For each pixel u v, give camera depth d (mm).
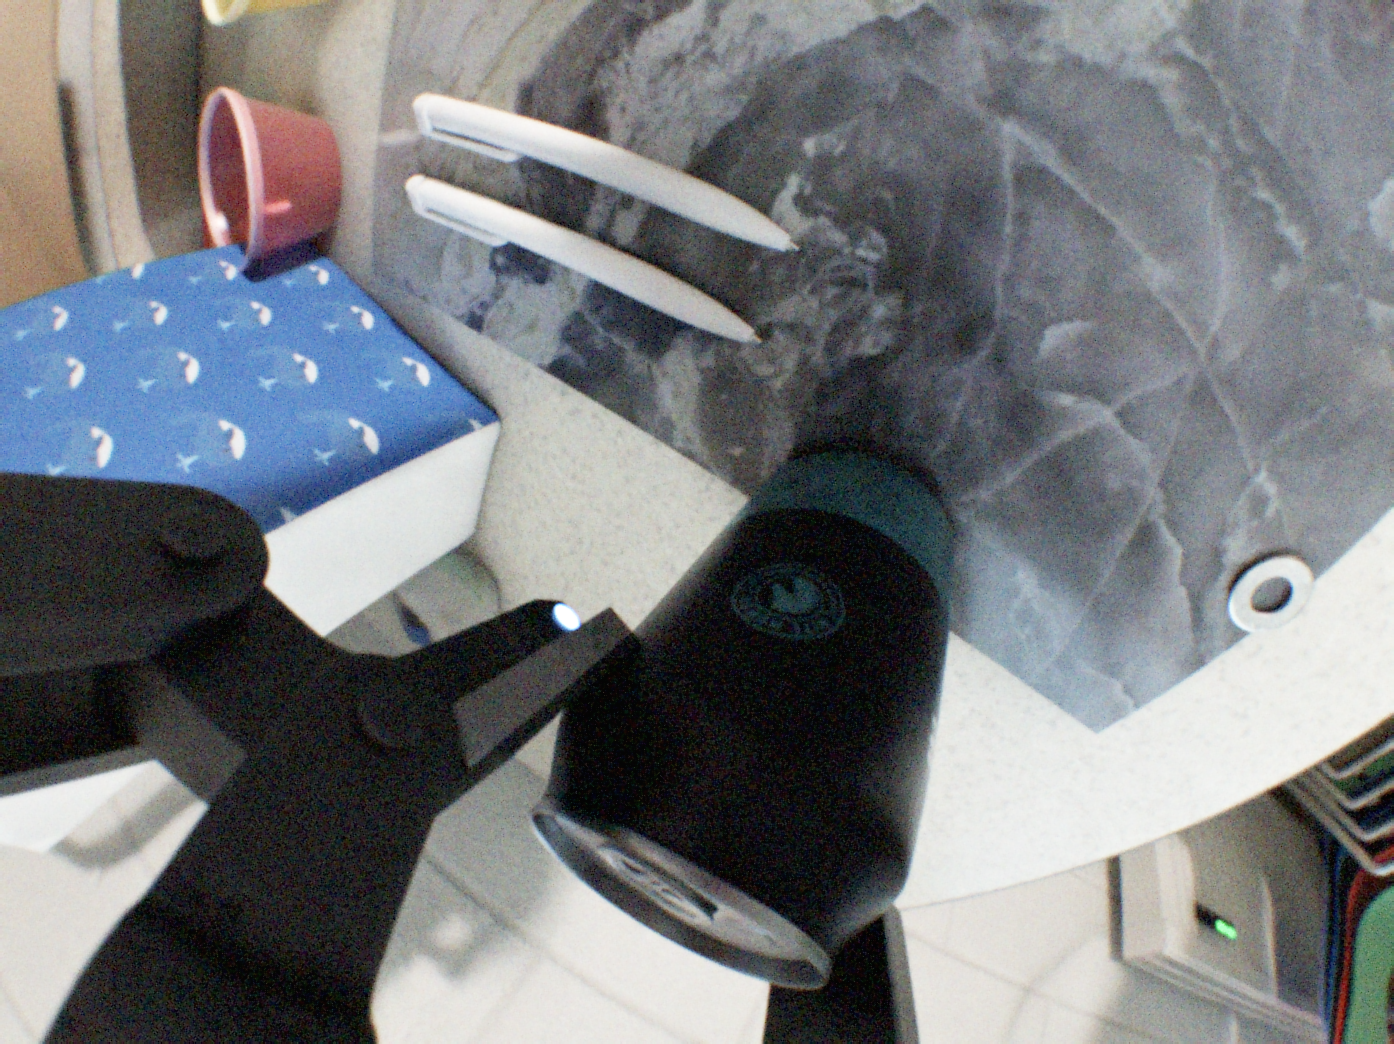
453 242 145
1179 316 65
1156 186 56
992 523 107
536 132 101
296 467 124
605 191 112
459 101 107
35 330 87
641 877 56
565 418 165
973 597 119
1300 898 424
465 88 111
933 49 63
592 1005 294
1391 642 56
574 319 138
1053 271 75
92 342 100
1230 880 433
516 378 167
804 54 74
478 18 96
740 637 59
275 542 112
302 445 129
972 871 184
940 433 104
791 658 56
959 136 71
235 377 128
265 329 145
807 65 75
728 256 107
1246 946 342
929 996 354
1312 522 62
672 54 85
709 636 61
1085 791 132
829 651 58
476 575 246
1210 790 104
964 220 79
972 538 112
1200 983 329
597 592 208
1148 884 428
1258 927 369
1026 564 107
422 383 171
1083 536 96
